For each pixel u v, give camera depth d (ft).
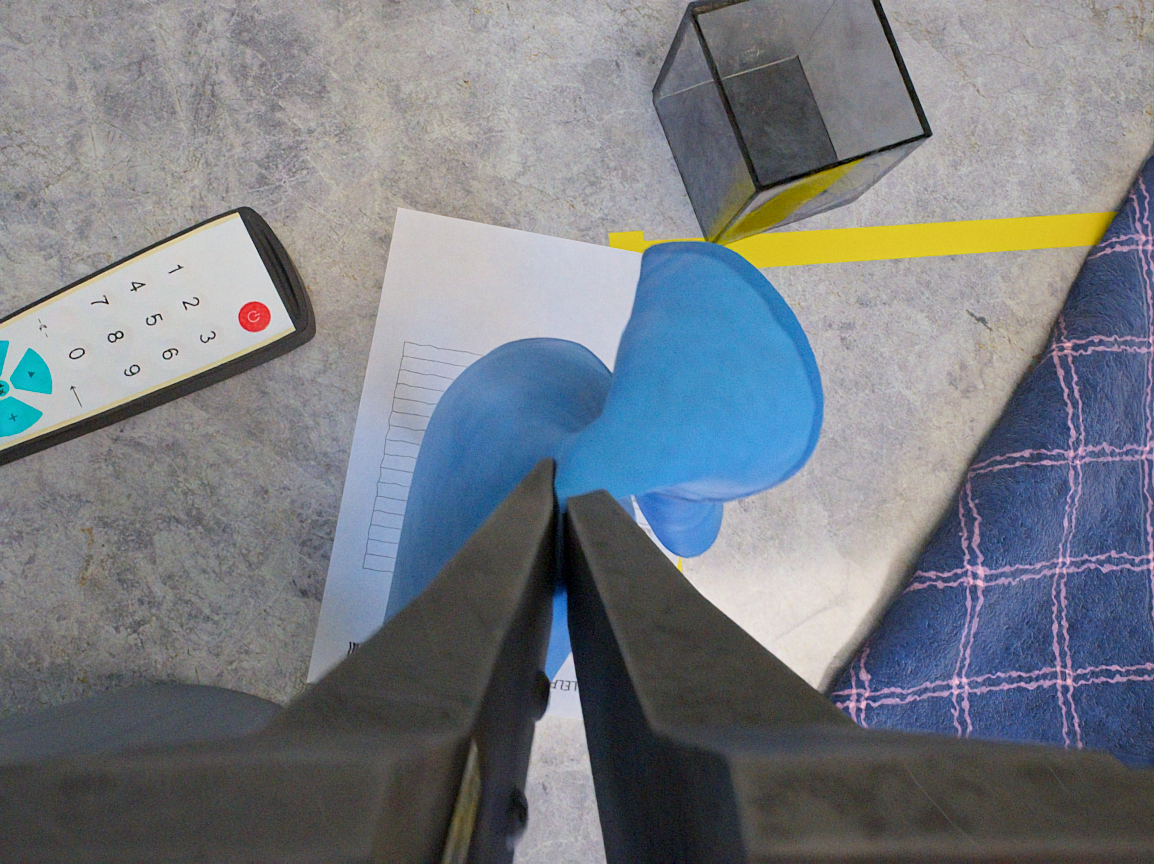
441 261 1.359
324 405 1.317
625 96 1.425
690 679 0.256
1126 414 1.415
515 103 1.402
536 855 1.287
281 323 1.252
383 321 1.339
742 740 0.200
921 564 1.355
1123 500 1.422
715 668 0.261
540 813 1.294
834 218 1.446
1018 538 1.343
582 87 1.418
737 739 0.203
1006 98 1.507
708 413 0.414
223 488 1.288
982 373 1.449
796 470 0.498
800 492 1.391
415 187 1.368
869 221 1.453
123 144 1.322
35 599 1.242
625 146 1.416
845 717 0.241
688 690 0.251
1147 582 1.417
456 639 0.273
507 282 1.368
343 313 1.335
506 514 0.353
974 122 1.495
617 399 0.402
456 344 1.348
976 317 1.458
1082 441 1.373
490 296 1.363
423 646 0.270
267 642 1.273
